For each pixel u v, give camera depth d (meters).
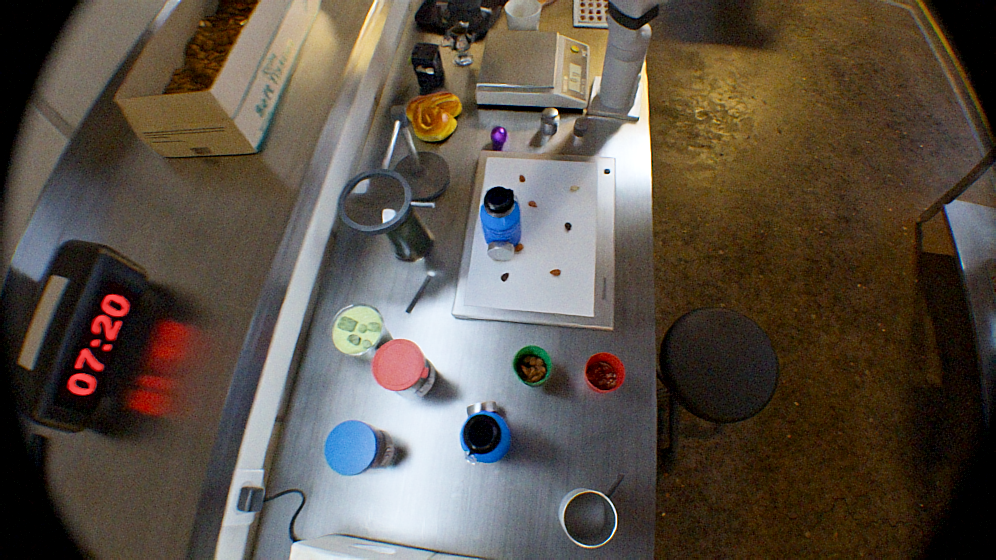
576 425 0.793
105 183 0.396
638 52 0.928
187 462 0.284
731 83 2.330
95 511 0.269
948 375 1.616
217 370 0.311
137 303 0.318
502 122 1.098
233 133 0.368
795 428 1.592
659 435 1.618
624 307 0.880
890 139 2.134
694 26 2.541
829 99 2.261
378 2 0.489
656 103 2.289
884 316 1.745
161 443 0.290
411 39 1.252
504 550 0.714
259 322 0.335
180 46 0.413
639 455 0.765
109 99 0.411
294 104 0.419
